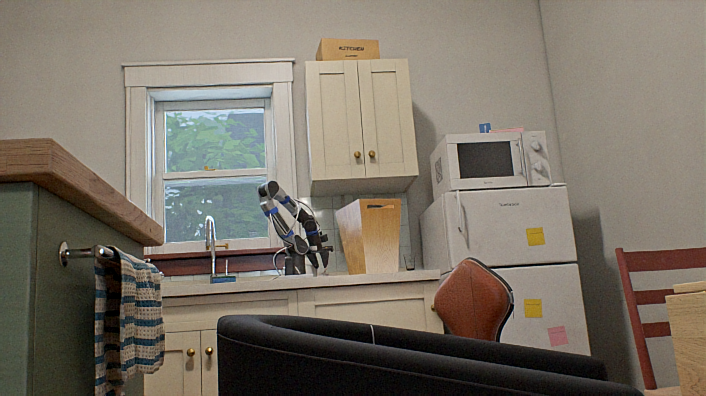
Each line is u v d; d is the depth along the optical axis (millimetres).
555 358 1462
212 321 2593
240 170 3423
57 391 732
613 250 2962
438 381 897
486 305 1973
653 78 2573
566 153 3407
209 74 3386
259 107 3564
